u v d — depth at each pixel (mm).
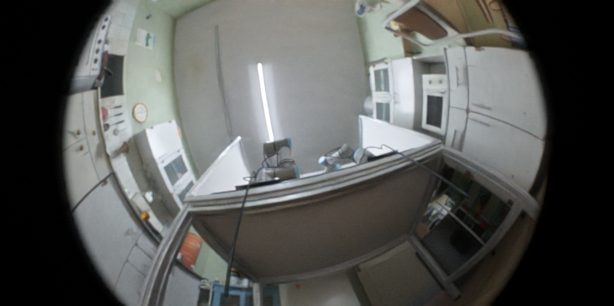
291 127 2160
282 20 1562
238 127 2007
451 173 807
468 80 374
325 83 2022
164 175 1009
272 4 1416
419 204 694
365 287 956
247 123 2016
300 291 741
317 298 667
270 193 442
